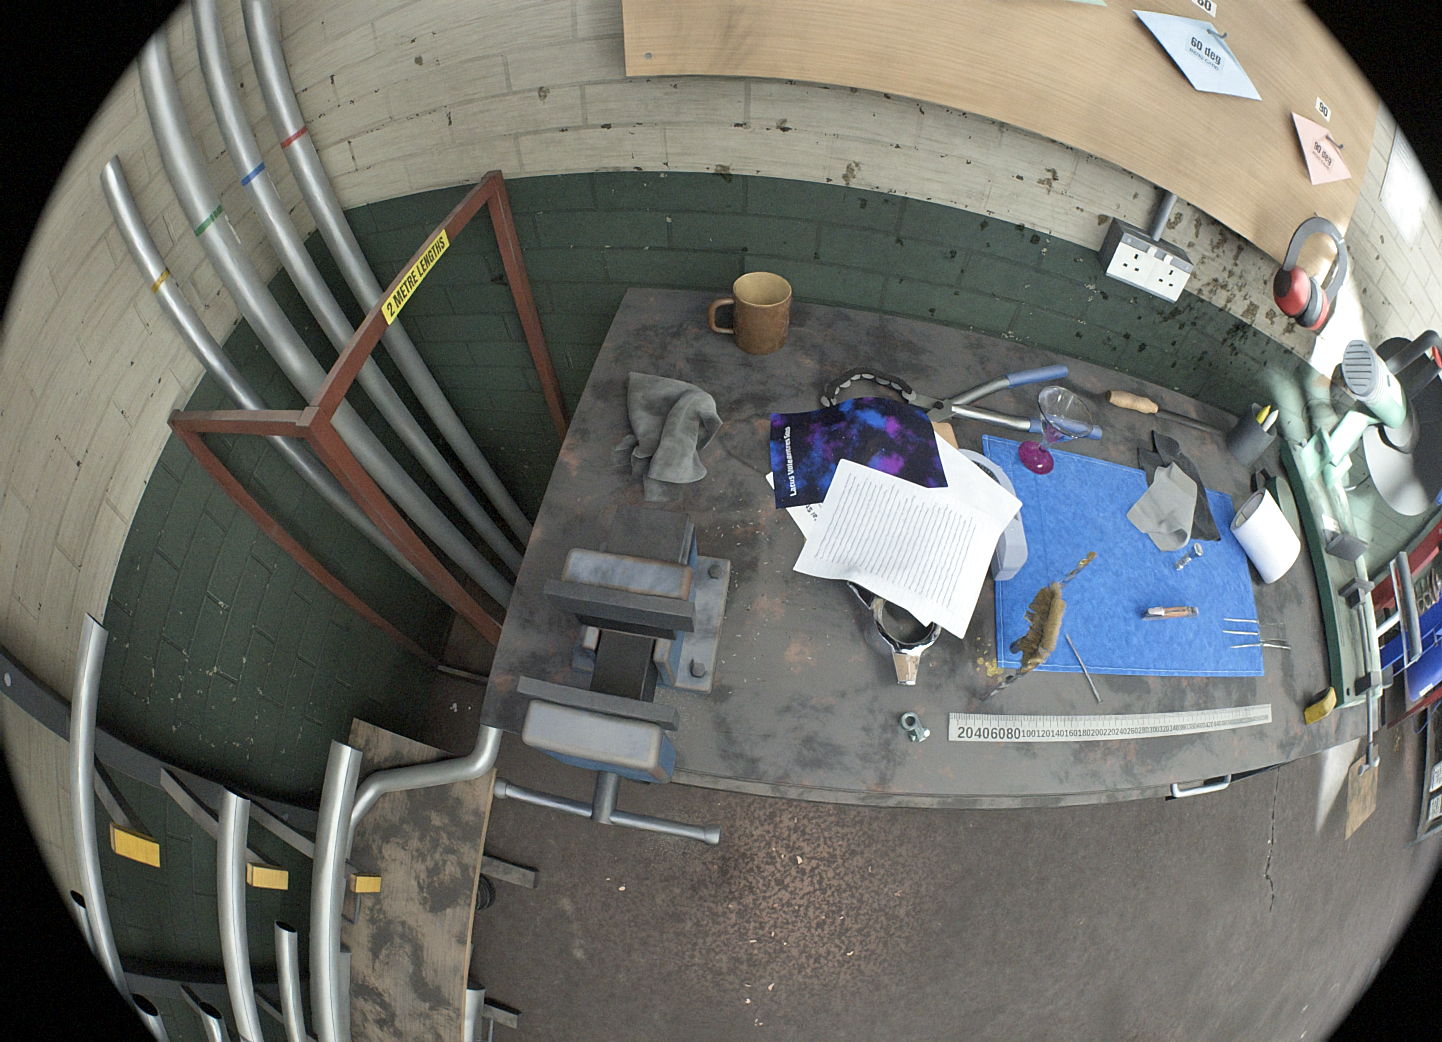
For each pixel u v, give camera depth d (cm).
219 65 21.3
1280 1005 60.6
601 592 46.2
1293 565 67.9
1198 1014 81.7
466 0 42.2
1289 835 111.5
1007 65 42.9
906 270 81.0
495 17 46.1
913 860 127.5
